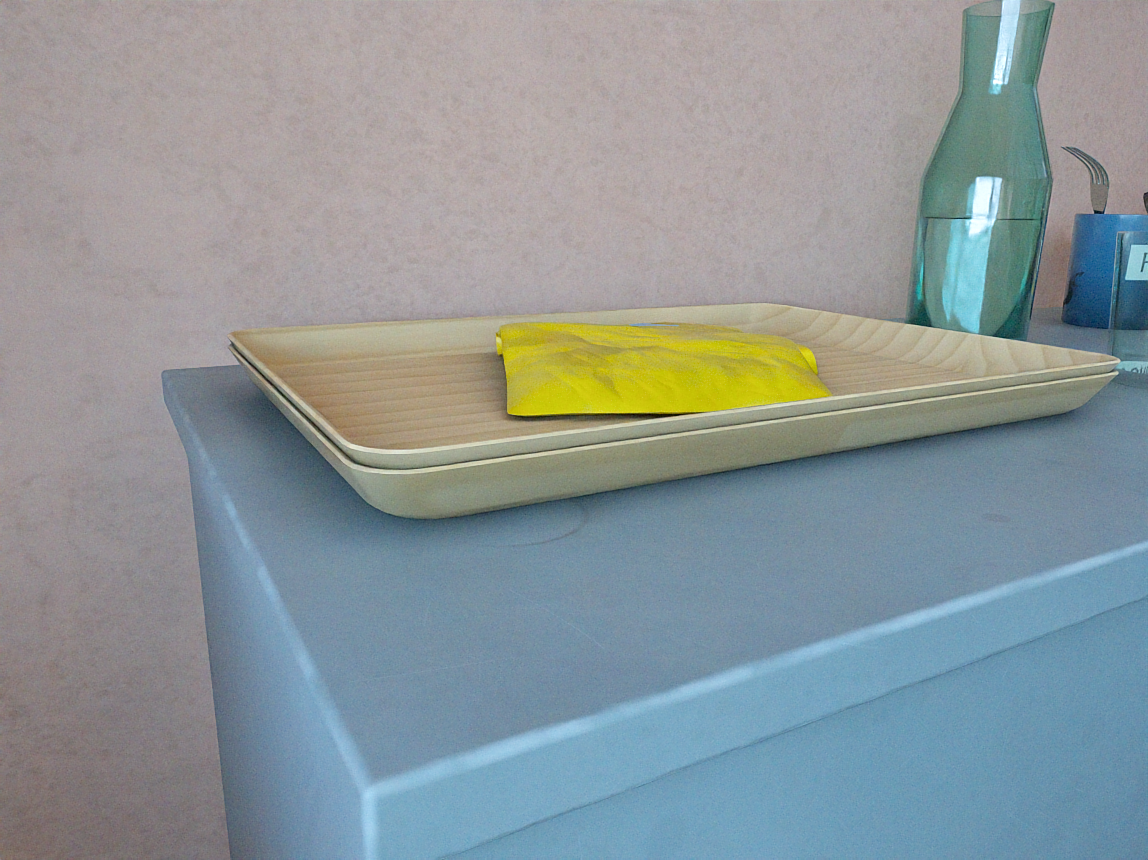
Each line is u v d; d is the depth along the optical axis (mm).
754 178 711
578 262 648
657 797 206
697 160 679
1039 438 395
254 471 328
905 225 811
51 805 553
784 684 201
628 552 258
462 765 161
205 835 610
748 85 686
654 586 235
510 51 584
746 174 706
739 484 322
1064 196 918
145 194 498
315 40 523
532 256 628
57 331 492
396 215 572
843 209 767
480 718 173
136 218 499
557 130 614
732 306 650
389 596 226
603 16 611
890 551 262
